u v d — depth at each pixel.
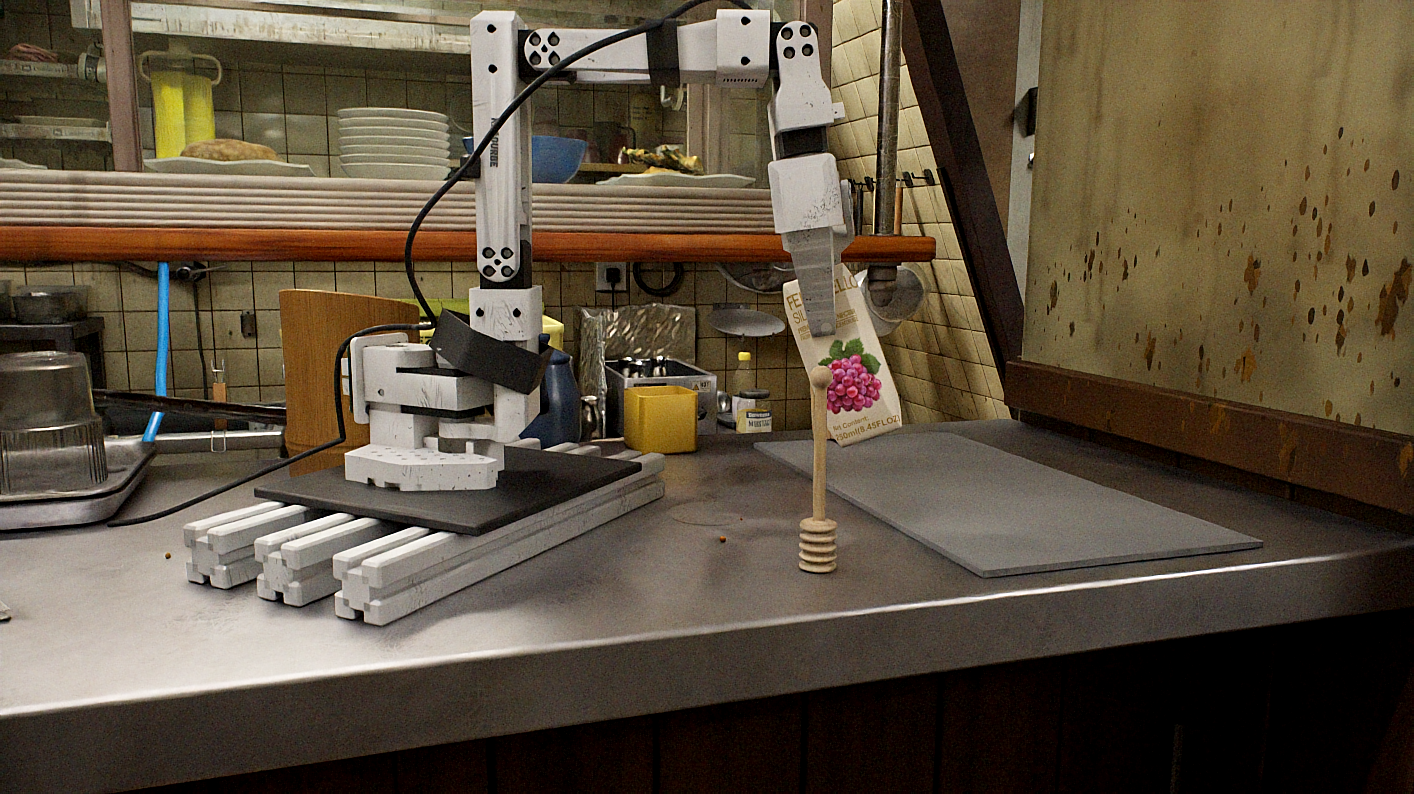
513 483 0.568
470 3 1.005
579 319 2.704
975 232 2.380
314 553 0.478
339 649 0.427
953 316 2.671
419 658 0.419
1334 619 0.667
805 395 3.105
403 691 0.416
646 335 2.868
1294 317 0.686
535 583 0.510
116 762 0.385
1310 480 0.657
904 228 2.712
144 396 0.958
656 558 0.551
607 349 2.840
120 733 0.384
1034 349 0.960
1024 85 3.178
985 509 0.641
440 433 0.580
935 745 0.672
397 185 0.792
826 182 0.530
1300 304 0.681
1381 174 0.623
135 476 0.655
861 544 0.580
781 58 0.531
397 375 0.580
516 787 0.581
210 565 0.498
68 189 0.724
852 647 0.480
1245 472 0.729
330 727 0.409
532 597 0.490
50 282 2.433
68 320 2.285
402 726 0.418
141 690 0.388
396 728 0.417
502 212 0.541
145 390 2.533
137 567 0.530
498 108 0.533
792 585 0.510
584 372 2.667
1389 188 0.618
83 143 2.397
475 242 0.793
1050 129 0.925
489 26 0.529
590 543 0.577
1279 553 0.571
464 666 0.422
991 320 2.483
